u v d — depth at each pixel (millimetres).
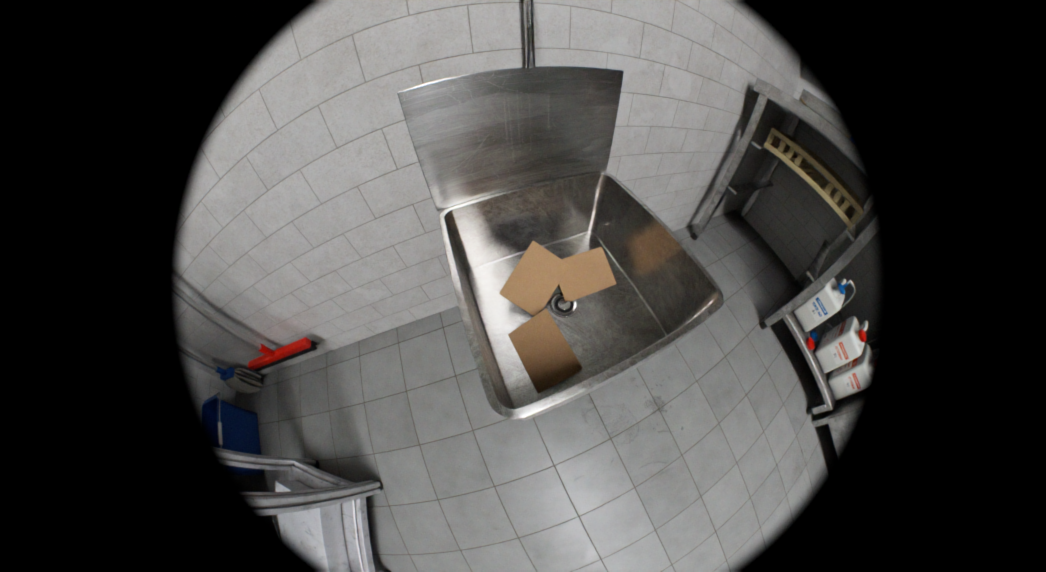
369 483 477
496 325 639
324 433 600
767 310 833
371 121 315
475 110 382
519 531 468
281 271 432
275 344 601
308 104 221
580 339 609
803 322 584
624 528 448
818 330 575
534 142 490
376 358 792
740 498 408
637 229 592
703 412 635
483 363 340
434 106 344
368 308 711
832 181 323
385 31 193
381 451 597
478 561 396
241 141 172
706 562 283
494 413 693
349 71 220
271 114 185
